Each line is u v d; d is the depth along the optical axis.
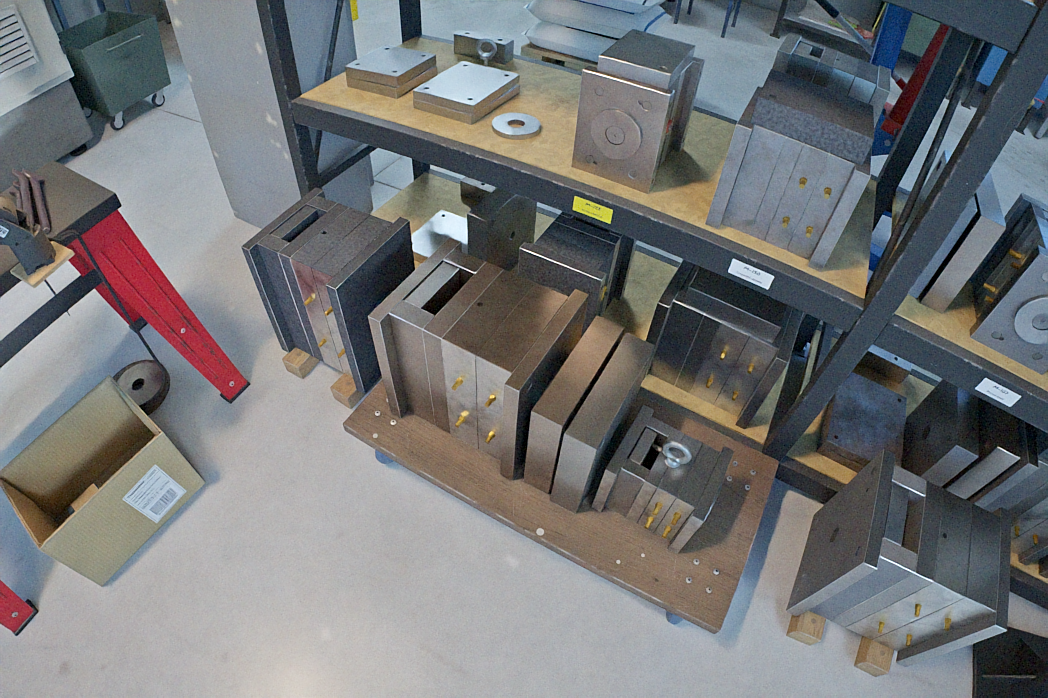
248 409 1.327
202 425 1.289
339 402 1.353
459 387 0.983
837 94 0.791
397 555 1.122
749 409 1.177
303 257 1.095
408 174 1.980
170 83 2.346
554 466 0.972
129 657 0.933
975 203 0.705
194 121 2.277
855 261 0.896
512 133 1.068
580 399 0.909
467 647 1.012
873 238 1.899
